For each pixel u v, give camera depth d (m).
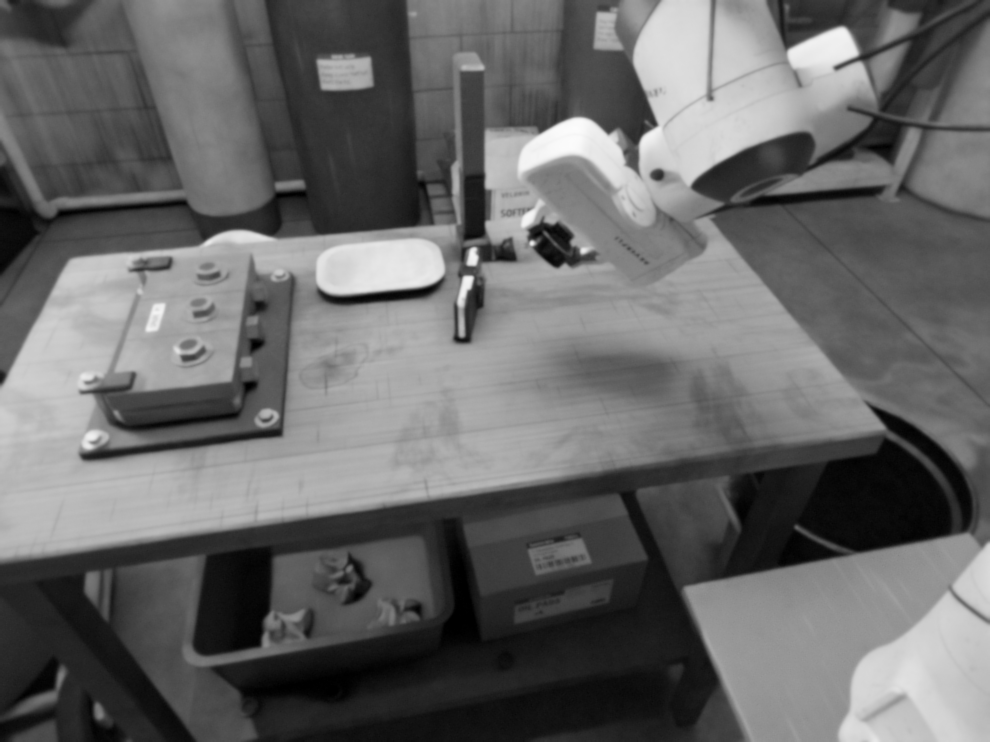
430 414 0.740
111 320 0.862
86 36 2.405
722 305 0.894
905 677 0.543
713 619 0.673
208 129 2.301
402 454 0.697
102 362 0.801
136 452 0.693
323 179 2.437
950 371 2.092
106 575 1.467
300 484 0.667
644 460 0.693
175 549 0.635
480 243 0.947
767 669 0.636
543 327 0.857
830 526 1.559
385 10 2.118
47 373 0.786
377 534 1.372
